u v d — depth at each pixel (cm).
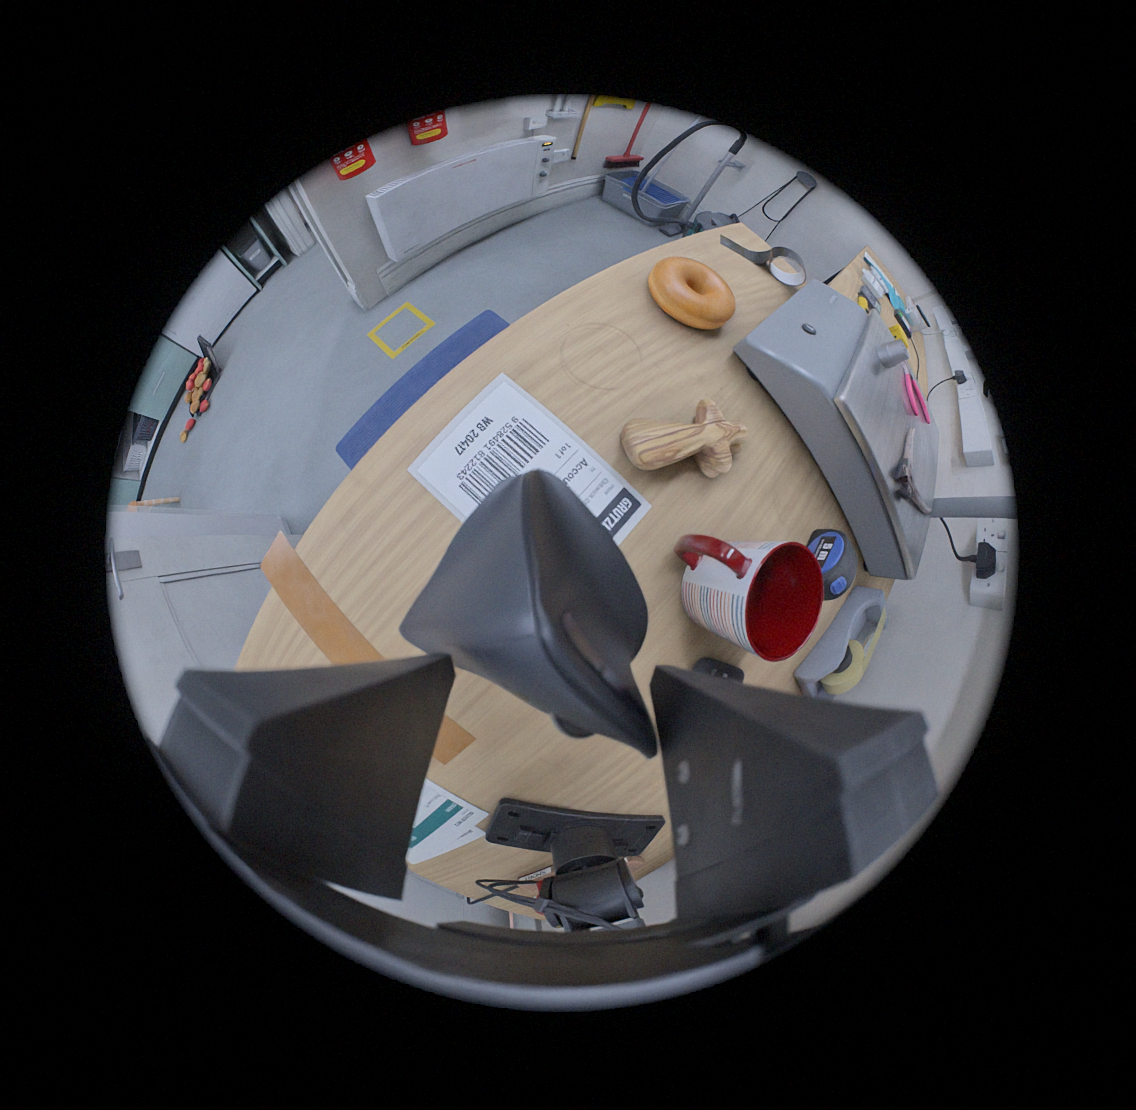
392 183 42.3
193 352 68.1
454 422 25.7
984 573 13.3
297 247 80.5
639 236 116.1
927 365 40.7
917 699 19.8
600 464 27.2
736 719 5.2
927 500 22.1
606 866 21.0
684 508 28.4
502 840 26.7
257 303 88.8
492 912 33.7
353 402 105.7
